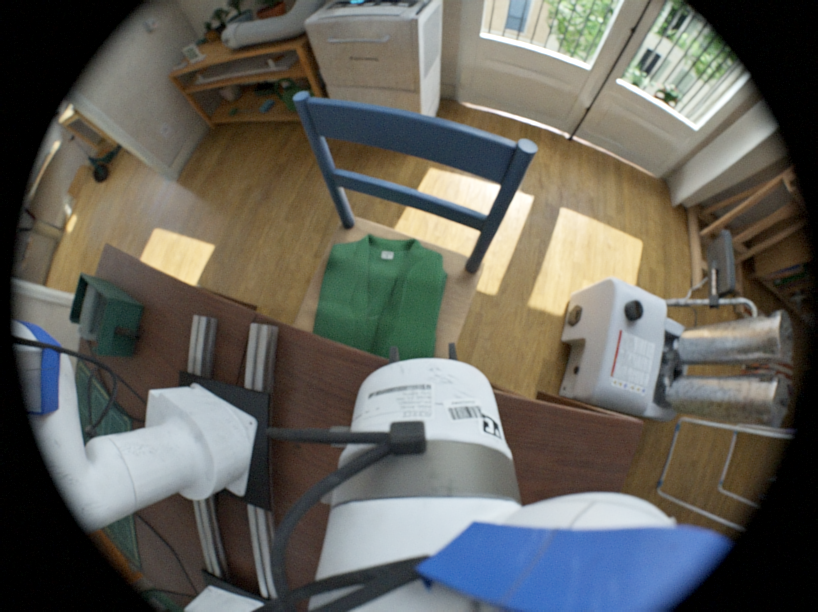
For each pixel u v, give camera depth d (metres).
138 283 0.390
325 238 1.183
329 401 0.338
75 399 0.103
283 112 1.278
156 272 0.391
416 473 0.074
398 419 0.106
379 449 0.077
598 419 0.315
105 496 0.092
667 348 0.899
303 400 0.339
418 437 0.078
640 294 0.721
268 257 1.181
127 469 0.127
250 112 1.307
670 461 0.890
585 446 0.308
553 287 1.097
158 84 0.870
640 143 1.036
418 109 0.978
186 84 1.059
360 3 0.613
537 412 0.323
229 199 1.266
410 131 0.330
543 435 0.316
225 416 0.281
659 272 1.085
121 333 0.324
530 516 0.051
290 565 0.285
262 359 0.321
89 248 1.328
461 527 0.059
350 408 0.335
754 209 0.861
